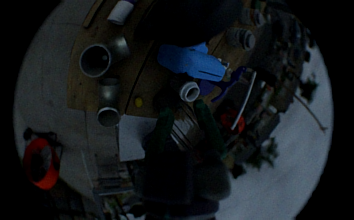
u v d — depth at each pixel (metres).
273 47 1.859
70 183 1.324
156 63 0.203
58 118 0.598
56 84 0.433
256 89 3.152
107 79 0.147
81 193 2.060
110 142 1.266
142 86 0.225
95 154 1.228
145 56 0.180
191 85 0.202
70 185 1.376
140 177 0.076
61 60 0.359
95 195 0.237
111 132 1.168
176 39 0.062
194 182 0.061
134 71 0.191
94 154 1.233
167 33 0.054
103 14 0.076
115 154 1.484
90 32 0.088
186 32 0.050
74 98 0.145
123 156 0.658
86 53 0.072
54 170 0.384
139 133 0.581
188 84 0.204
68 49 0.352
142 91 0.234
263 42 1.414
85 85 0.147
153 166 0.061
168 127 0.145
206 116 0.128
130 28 0.125
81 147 1.009
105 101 0.128
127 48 0.105
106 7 0.068
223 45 0.242
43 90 0.332
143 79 0.215
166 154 0.066
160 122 0.151
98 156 1.310
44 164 0.306
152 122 0.574
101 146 1.217
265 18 0.116
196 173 0.066
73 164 1.073
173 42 0.070
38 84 0.252
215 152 0.085
